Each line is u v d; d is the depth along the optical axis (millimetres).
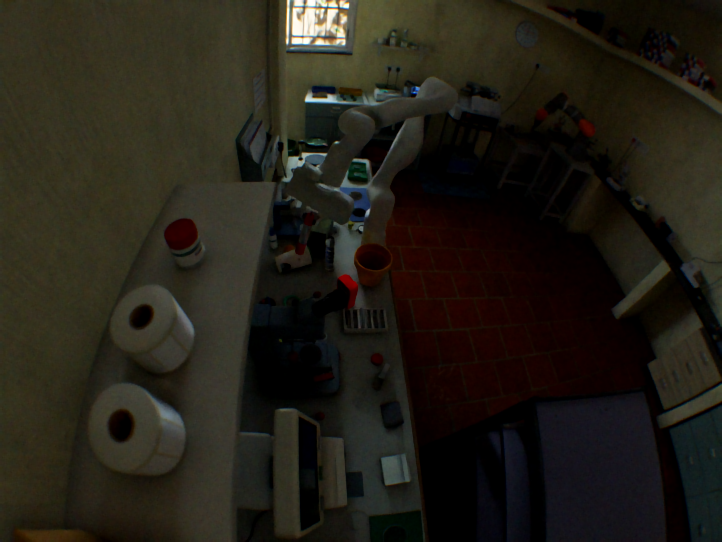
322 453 466
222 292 336
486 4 2006
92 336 250
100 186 259
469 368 1797
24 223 148
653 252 2061
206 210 428
